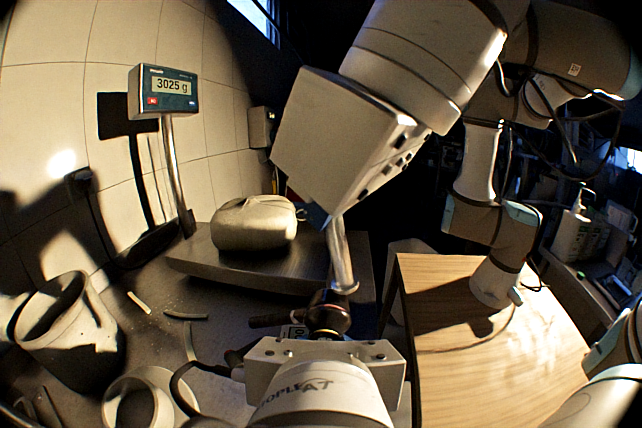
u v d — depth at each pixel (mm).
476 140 235
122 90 346
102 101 292
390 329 1160
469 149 256
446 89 52
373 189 99
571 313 287
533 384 100
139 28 285
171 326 299
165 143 429
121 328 255
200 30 559
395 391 88
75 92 193
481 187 263
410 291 366
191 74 422
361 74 63
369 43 55
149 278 426
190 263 395
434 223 2629
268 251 429
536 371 115
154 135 533
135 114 305
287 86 1856
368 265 482
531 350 153
